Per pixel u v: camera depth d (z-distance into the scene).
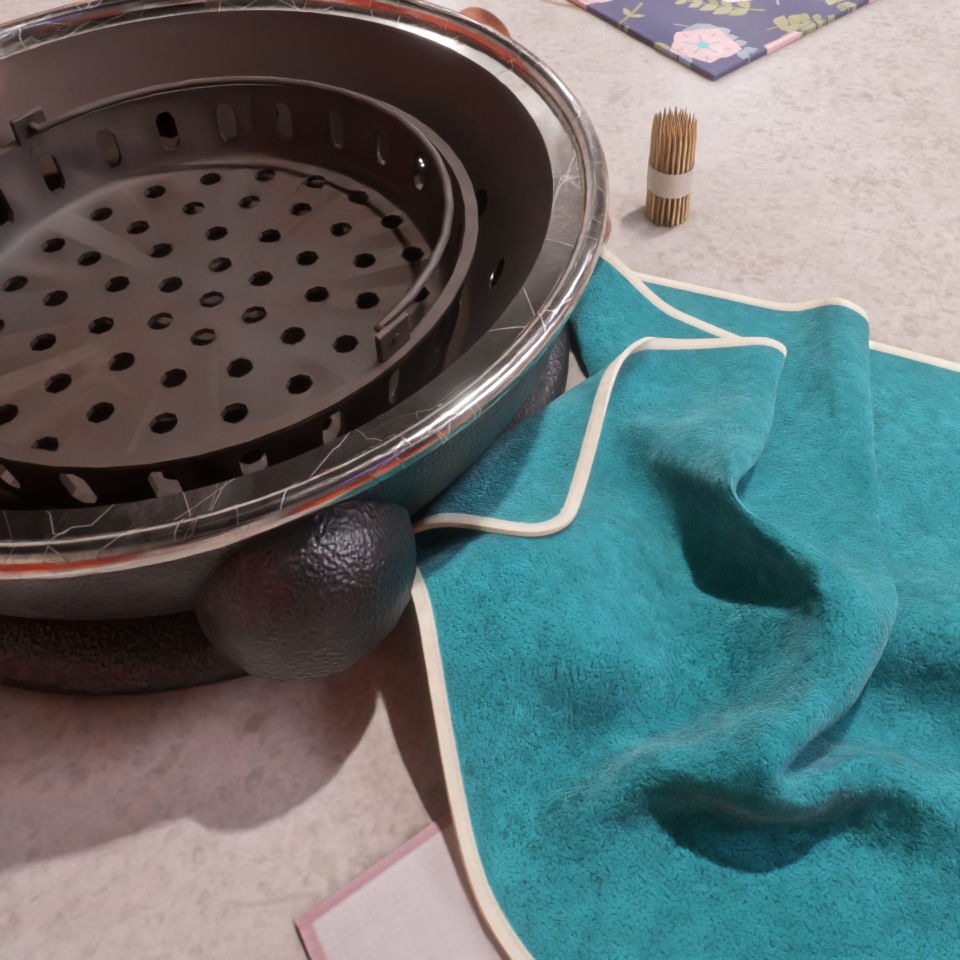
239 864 0.317
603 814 0.318
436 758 0.343
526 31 0.733
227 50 0.543
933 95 0.677
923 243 0.558
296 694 0.359
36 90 0.506
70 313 0.449
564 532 0.377
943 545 0.404
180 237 0.490
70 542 0.282
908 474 0.433
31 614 0.318
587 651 0.342
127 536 0.284
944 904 0.309
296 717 0.353
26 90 0.503
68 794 0.332
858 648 0.333
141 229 0.519
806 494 0.418
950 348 0.497
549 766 0.336
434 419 0.319
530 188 0.453
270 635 0.301
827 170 0.609
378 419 0.328
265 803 0.331
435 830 0.324
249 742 0.346
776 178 0.602
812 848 0.320
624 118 0.648
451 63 0.514
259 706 0.355
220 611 0.307
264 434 0.350
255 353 0.432
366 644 0.317
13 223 0.481
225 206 0.509
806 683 0.328
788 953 0.298
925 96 0.676
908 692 0.354
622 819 0.318
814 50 0.721
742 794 0.308
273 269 0.474
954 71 0.702
